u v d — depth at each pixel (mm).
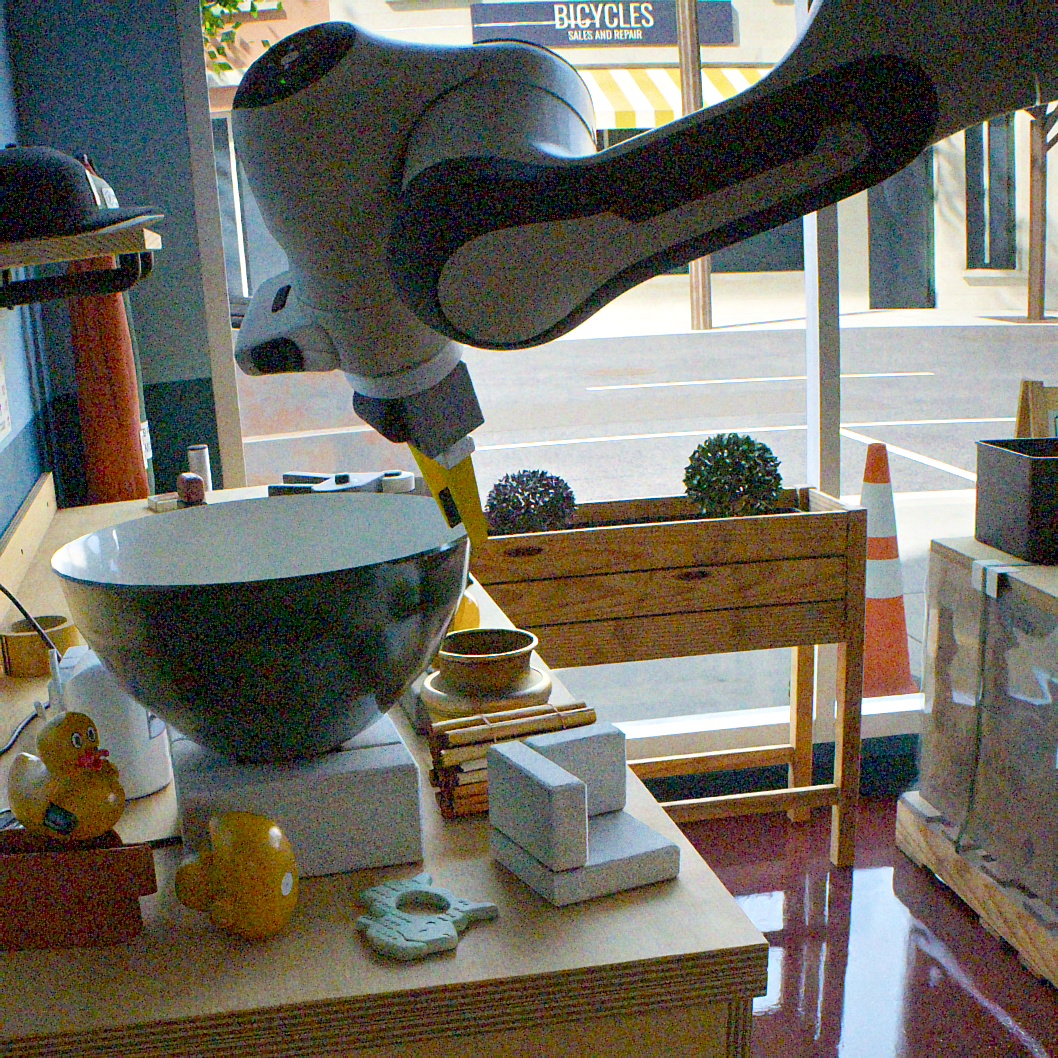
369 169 692
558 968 911
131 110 2705
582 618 2840
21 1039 892
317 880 1060
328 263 737
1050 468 2569
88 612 978
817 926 2871
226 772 1057
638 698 4235
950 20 563
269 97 665
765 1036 2521
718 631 2875
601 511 3034
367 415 848
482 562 2778
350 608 933
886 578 3807
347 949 958
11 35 2621
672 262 638
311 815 1043
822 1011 2577
